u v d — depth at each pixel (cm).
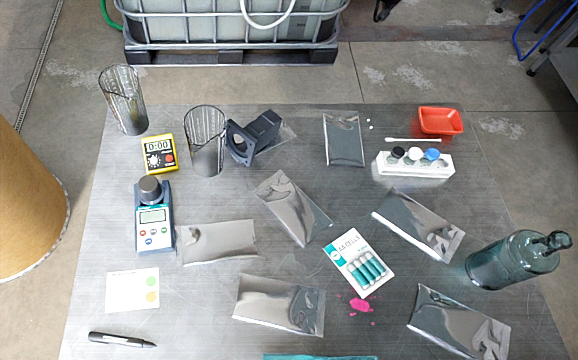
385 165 79.6
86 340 65.7
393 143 86.0
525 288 69.3
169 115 91.0
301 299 68.2
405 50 214.6
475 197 78.8
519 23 225.3
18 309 144.8
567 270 149.9
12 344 138.5
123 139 87.5
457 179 81.1
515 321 66.4
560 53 188.2
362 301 68.4
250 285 69.4
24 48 219.3
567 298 144.4
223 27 189.9
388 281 70.2
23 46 220.0
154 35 194.5
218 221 76.7
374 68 207.6
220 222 75.9
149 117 90.7
